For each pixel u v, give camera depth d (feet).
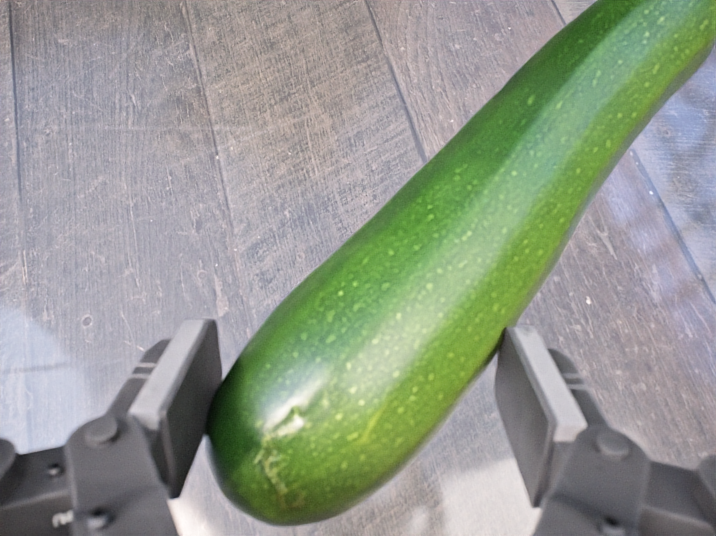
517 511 0.860
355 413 0.370
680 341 0.960
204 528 0.853
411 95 1.159
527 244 0.422
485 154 0.442
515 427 0.398
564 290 0.996
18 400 0.927
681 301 0.987
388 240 0.420
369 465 0.381
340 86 1.168
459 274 0.401
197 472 0.883
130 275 1.010
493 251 0.410
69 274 1.011
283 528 0.853
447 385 0.399
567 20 1.233
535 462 0.352
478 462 0.887
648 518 0.291
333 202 1.065
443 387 0.397
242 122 1.135
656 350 0.954
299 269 1.013
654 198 1.065
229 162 1.099
